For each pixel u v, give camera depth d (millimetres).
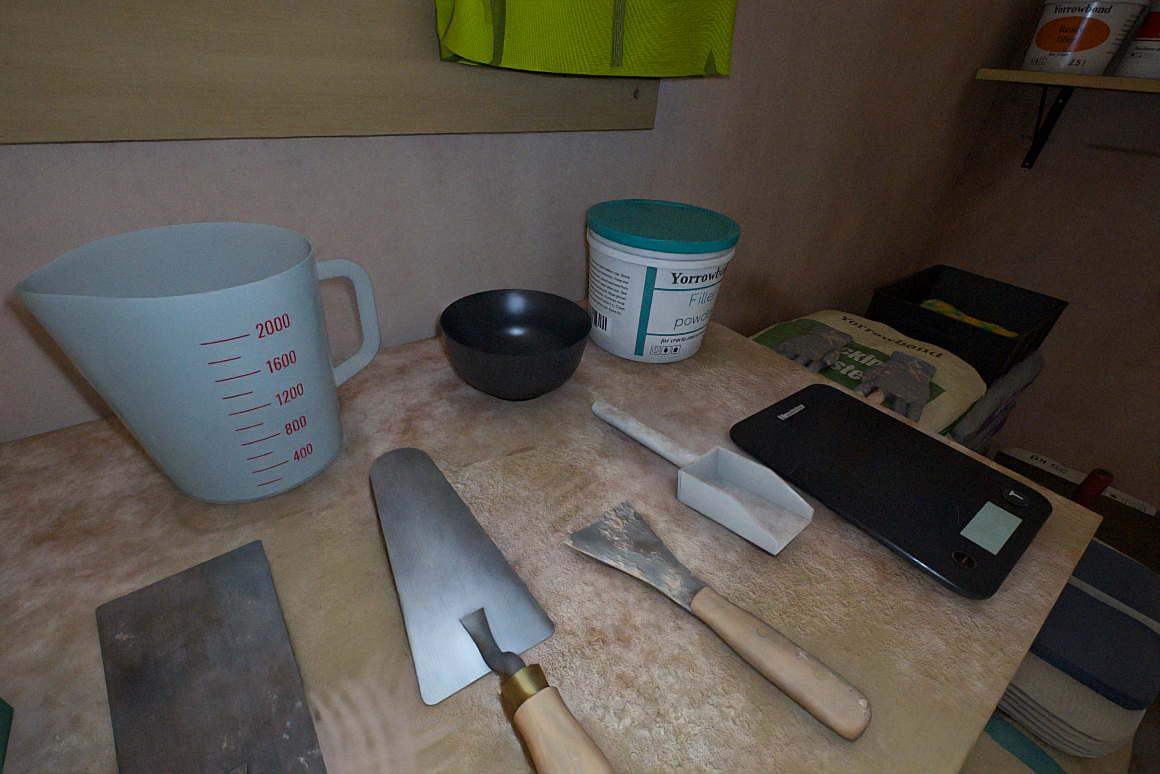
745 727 277
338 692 278
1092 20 1018
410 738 262
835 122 943
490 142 564
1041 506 415
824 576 364
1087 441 1370
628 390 548
